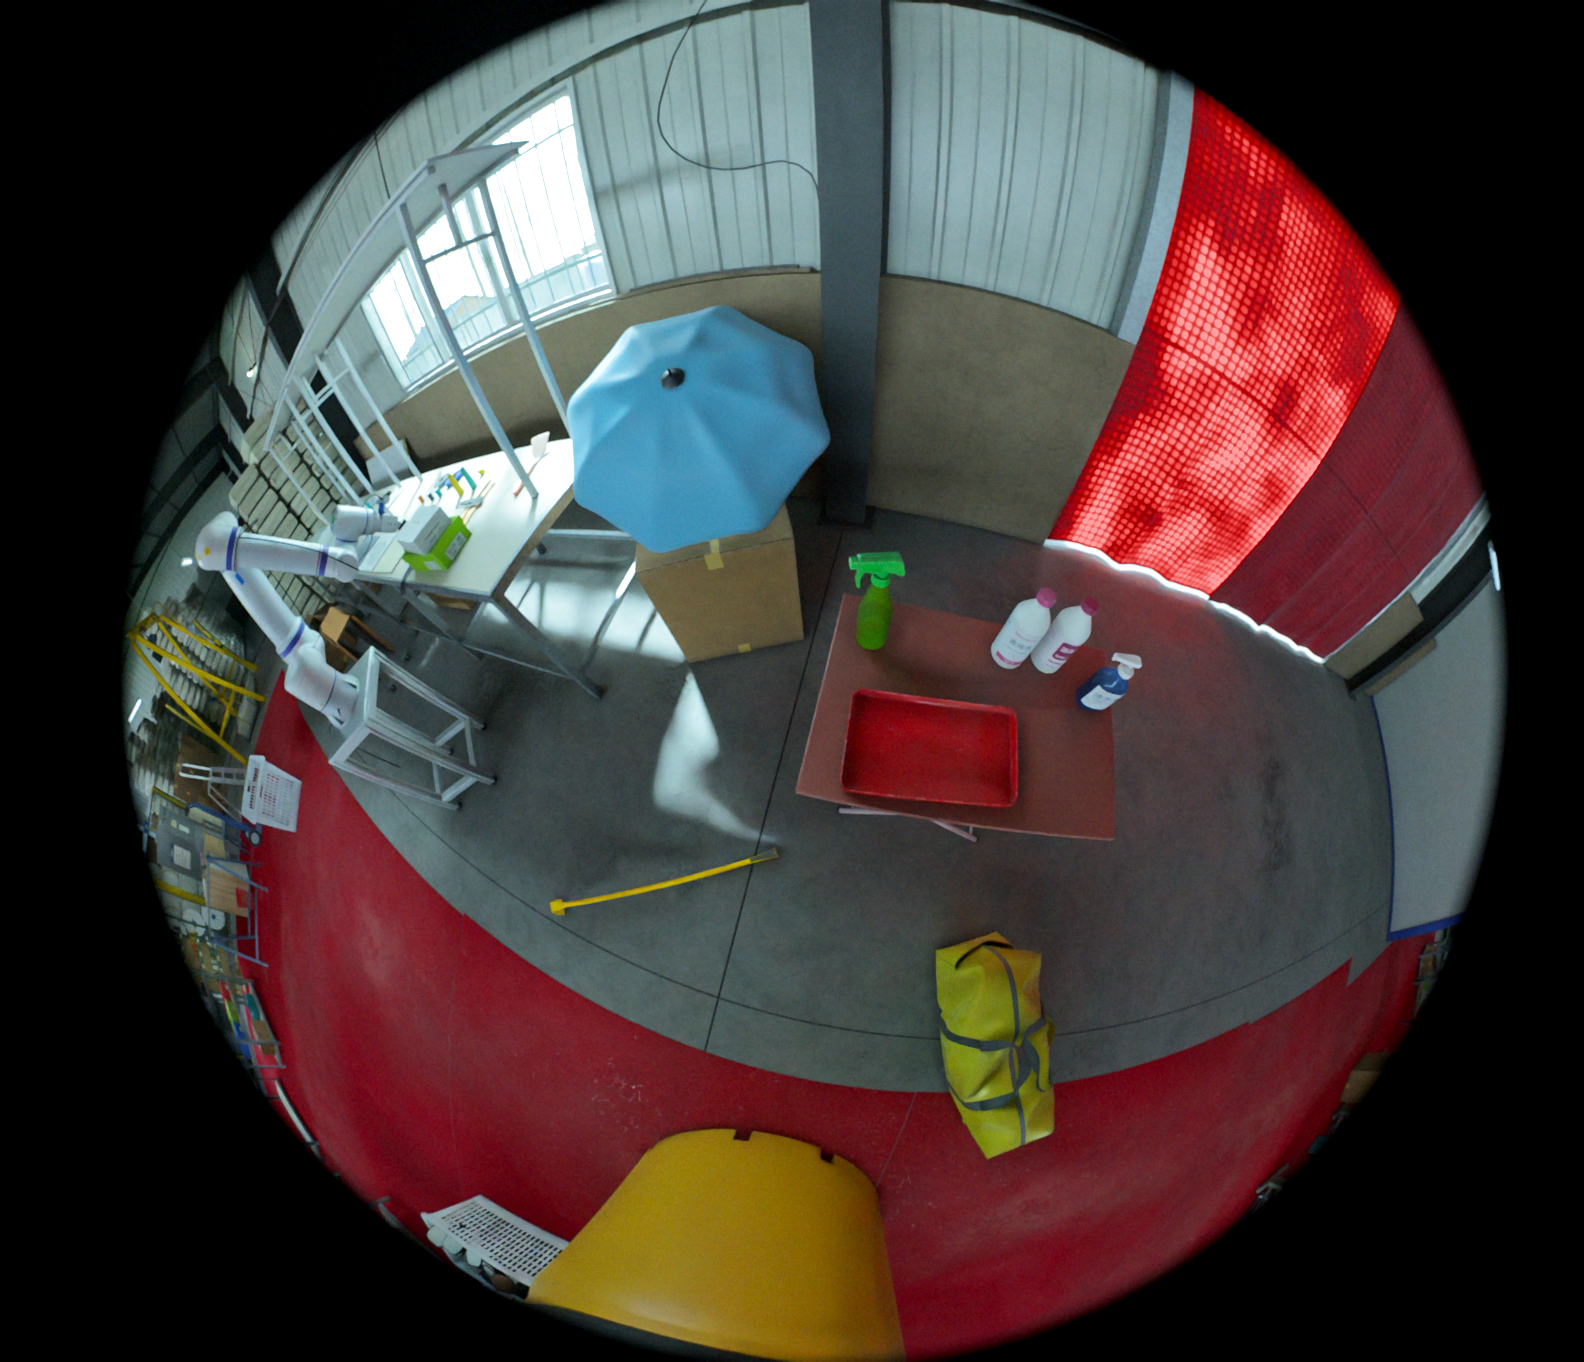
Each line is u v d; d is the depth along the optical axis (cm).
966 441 151.3
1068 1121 62.2
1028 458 147.8
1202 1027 66.7
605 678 159.0
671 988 102.9
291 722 148.7
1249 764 122.9
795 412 94.0
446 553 93.4
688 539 108.1
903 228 81.8
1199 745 131.9
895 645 83.3
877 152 44.0
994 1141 50.1
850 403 135.0
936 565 181.4
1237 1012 62.4
